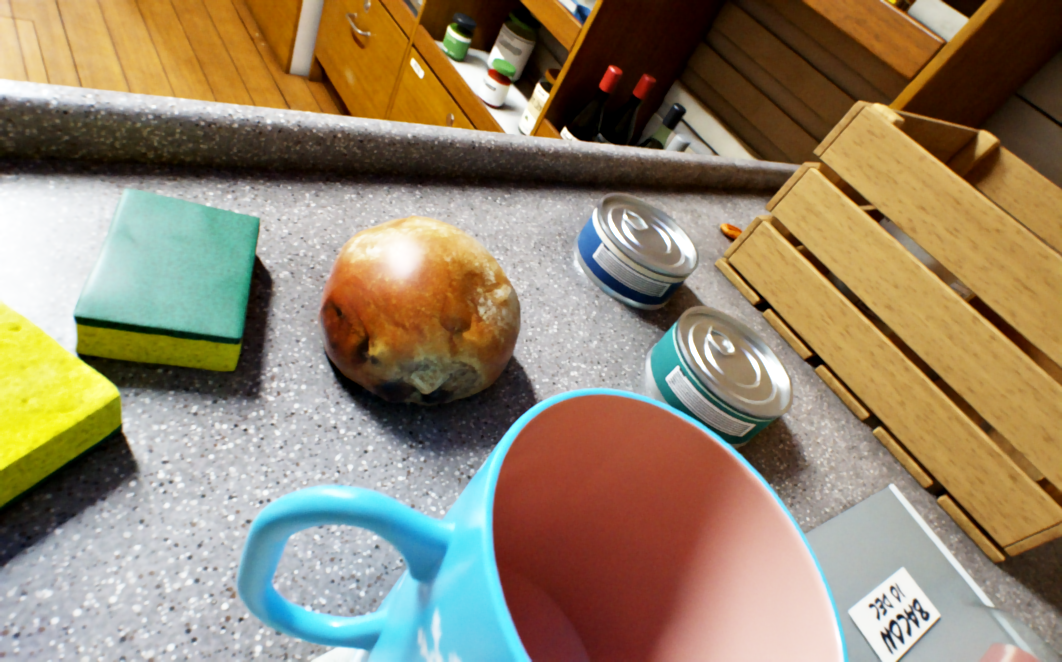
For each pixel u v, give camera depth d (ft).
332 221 1.141
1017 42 2.656
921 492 1.432
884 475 1.409
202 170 1.077
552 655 0.743
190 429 0.761
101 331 0.736
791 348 1.622
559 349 1.188
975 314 1.311
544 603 0.781
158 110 0.990
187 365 0.811
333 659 0.653
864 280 1.462
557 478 0.634
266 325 0.917
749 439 1.231
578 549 0.717
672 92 4.722
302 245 1.064
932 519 1.376
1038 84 3.107
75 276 0.831
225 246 0.883
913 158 1.344
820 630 0.475
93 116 0.934
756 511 0.549
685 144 3.648
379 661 0.543
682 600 0.625
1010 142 3.224
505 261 1.304
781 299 1.622
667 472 0.599
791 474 1.253
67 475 0.667
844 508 1.256
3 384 0.625
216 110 1.053
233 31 7.229
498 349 0.926
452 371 0.889
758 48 4.156
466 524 0.420
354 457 0.836
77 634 0.582
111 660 0.580
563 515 0.687
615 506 0.653
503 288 0.937
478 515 0.402
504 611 0.358
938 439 1.404
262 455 0.780
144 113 0.977
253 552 0.472
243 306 0.827
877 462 1.433
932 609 1.150
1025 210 2.188
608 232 1.342
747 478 0.550
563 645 0.757
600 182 1.779
